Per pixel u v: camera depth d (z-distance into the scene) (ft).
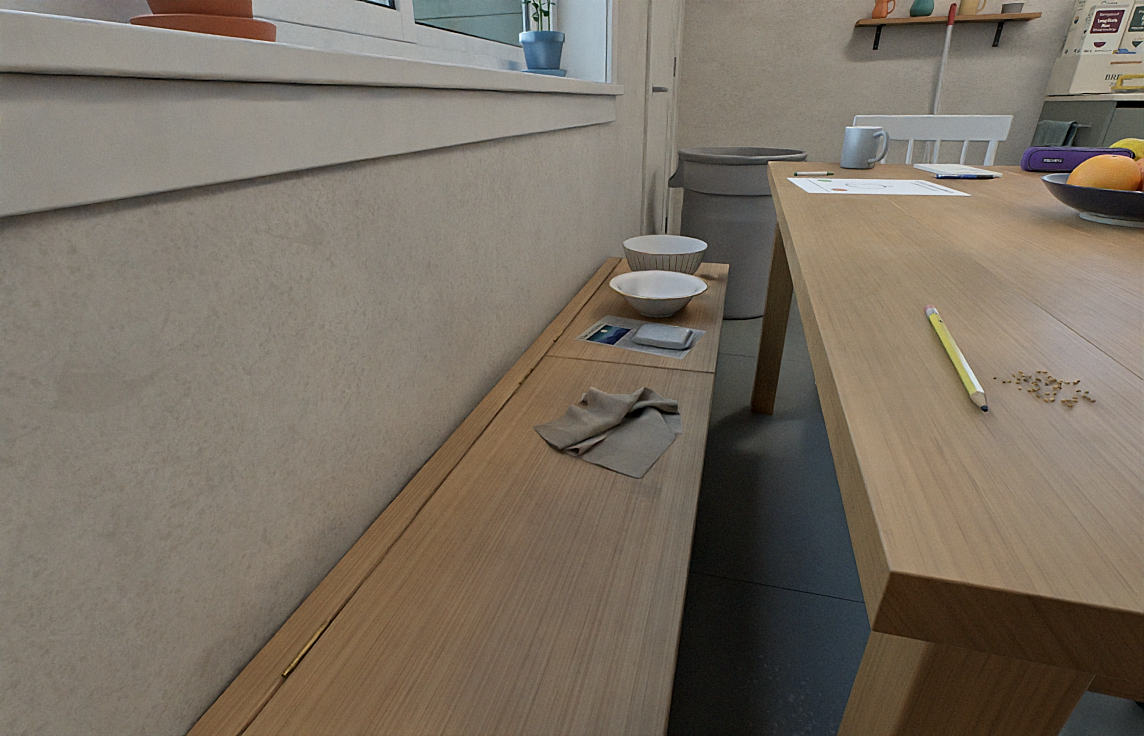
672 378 3.355
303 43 2.278
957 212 2.760
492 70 2.692
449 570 1.996
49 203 1.070
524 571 1.989
